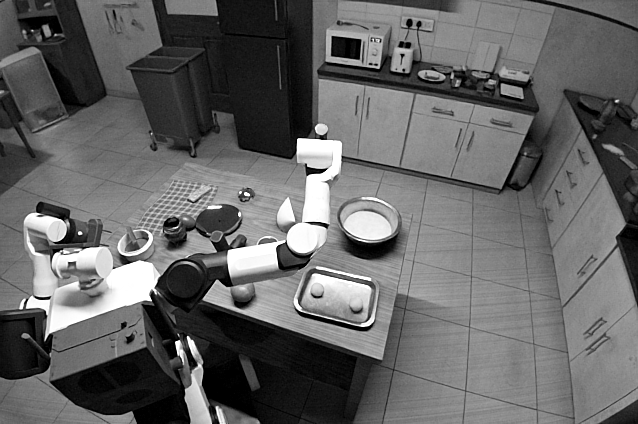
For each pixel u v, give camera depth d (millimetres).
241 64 2714
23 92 3393
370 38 2510
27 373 651
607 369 1396
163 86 2774
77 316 679
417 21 2610
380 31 2554
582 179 2101
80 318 675
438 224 2643
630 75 2290
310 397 1725
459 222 2661
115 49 3806
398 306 2118
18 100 3389
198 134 3265
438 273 2303
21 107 3449
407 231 1422
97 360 601
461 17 2506
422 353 1898
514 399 1696
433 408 1680
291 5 2406
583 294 1791
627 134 2073
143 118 3859
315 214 839
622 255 1457
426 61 2828
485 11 2417
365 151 3037
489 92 2421
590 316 1666
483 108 2439
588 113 2262
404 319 2054
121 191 2902
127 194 2873
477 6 2414
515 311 2086
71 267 664
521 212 2753
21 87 3351
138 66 2860
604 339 1489
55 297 720
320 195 856
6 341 637
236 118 3103
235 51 2652
